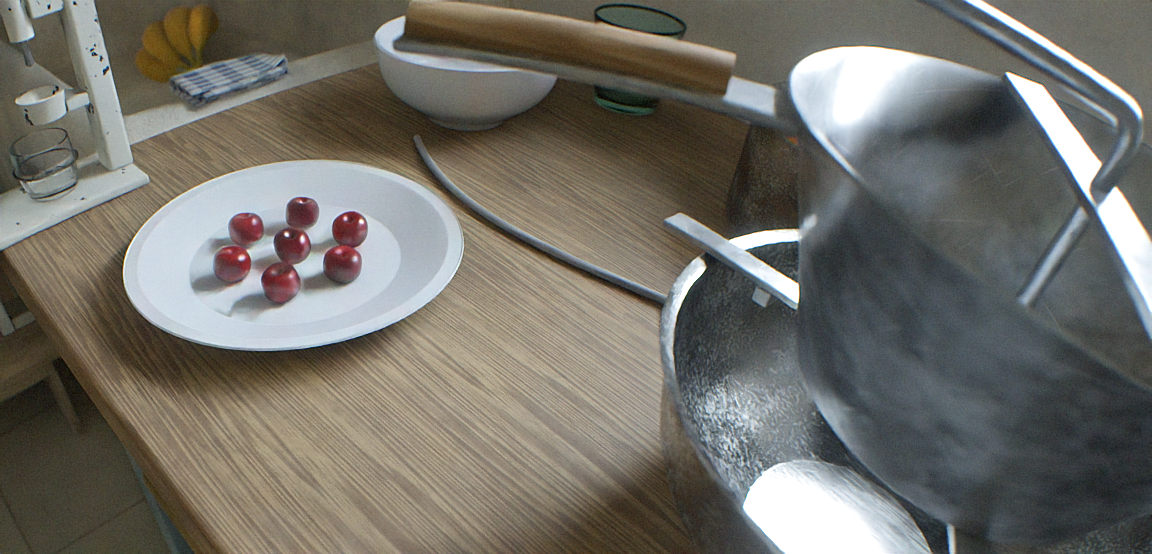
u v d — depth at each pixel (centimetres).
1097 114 36.3
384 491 35.4
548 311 42.9
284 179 49.1
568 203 50.1
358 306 42.1
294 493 35.4
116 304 44.2
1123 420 13.1
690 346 32.7
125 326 42.9
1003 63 39.6
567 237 47.5
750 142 44.0
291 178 49.1
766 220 44.2
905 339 17.2
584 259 46.1
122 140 51.2
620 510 34.7
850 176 15.7
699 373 34.0
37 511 143.3
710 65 18.9
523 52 20.6
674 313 28.0
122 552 137.4
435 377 39.7
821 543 33.2
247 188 48.6
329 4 88.9
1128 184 20.6
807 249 20.9
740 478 34.8
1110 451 14.1
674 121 59.2
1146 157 19.8
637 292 43.7
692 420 33.7
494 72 48.6
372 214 47.6
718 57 18.8
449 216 45.1
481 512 34.7
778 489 35.1
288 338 38.5
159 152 56.1
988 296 13.7
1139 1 30.3
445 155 54.2
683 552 33.3
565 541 33.7
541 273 45.1
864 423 21.3
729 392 35.2
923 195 25.4
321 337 38.4
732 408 35.2
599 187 51.6
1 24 91.5
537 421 37.9
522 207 49.7
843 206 17.1
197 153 55.6
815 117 21.3
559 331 41.9
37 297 45.2
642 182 52.3
